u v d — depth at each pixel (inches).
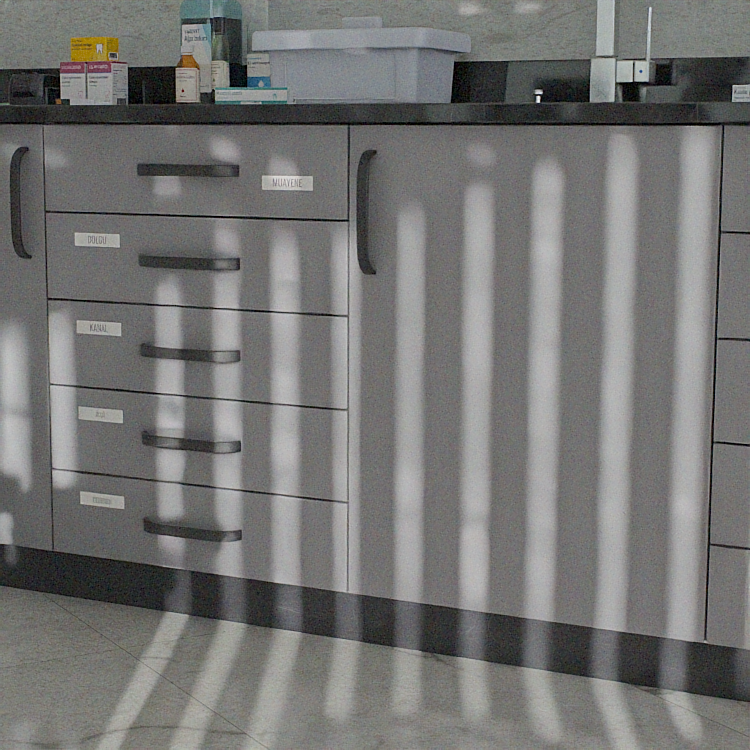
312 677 100.94
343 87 112.28
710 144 91.26
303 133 102.46
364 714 94.53
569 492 97.62
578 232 95.32
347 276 102.42
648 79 108.03
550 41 115.13
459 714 94.61
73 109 108.96
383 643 107.27
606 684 99.91
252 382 106.41
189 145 106.25
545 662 102.31
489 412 99.26
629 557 96.46
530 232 96.63
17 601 117.04
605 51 109.10
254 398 106.50
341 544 105.00
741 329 91.81
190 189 106.64
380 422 102.64
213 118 104.29
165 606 114.65
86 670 102.05
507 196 96.98
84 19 132.18
